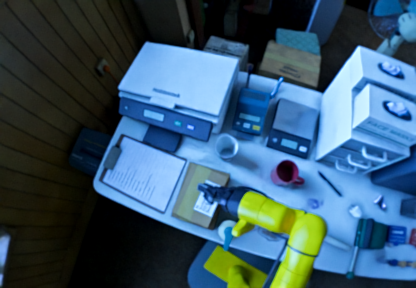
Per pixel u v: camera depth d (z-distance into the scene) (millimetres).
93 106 1241
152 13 1352
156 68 793
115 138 865
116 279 1272
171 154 812
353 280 1105
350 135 502
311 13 1342
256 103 761
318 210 683
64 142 1072
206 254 1048
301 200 704
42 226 987
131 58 1479
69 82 997
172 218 725
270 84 891
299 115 785
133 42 1435
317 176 729
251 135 801
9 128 708
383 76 475
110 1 1067
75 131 1140
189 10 1385
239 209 474
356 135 499
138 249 1350
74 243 1288
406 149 464
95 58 1130
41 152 920
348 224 648
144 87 765
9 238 668
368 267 573
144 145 836
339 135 574
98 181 801
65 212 1177
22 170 815
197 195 628
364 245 536
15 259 778
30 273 882
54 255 1099
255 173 758
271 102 859
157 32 1536
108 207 1481
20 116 754
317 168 739
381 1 664
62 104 992
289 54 1215
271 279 961
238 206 477
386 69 472
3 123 673
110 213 1462
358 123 475
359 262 587
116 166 814
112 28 1177
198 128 729
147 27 1510
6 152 711
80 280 1272
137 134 862
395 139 451
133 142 846
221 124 801
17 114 736
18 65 676
